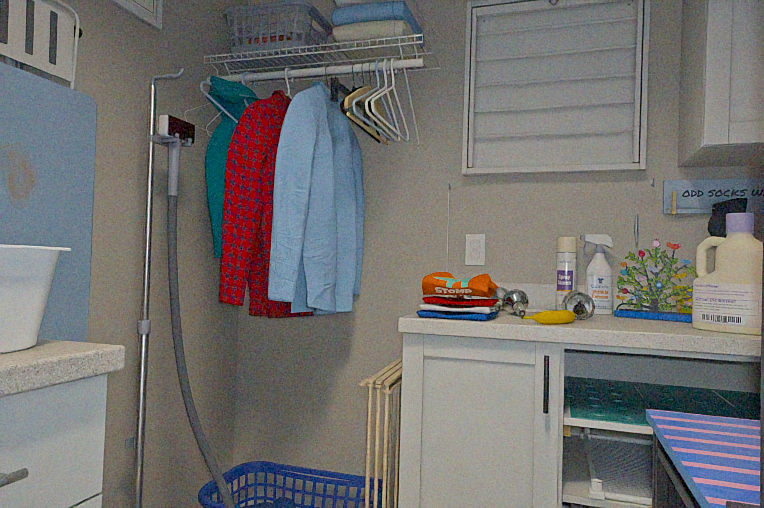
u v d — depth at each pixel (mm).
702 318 1338
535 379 1333
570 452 1659
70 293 1369
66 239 1353
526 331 1318
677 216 1780
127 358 1682
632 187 1822
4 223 1204
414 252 2041
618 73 1809
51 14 1315
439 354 1406
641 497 1304
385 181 2083
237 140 1647
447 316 1404
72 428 772
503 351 1358
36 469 721
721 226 1674
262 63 2044
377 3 1781
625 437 1775
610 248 1838
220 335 2144
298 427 2166
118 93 1625
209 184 1818
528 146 1914
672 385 1747
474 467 1380
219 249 1853
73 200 1370
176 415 1907
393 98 2082
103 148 1576
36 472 721
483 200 1969
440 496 1404
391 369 1672
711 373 1729
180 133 1636
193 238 1970
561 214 1887
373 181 2098
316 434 2142
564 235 1883
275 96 1796
